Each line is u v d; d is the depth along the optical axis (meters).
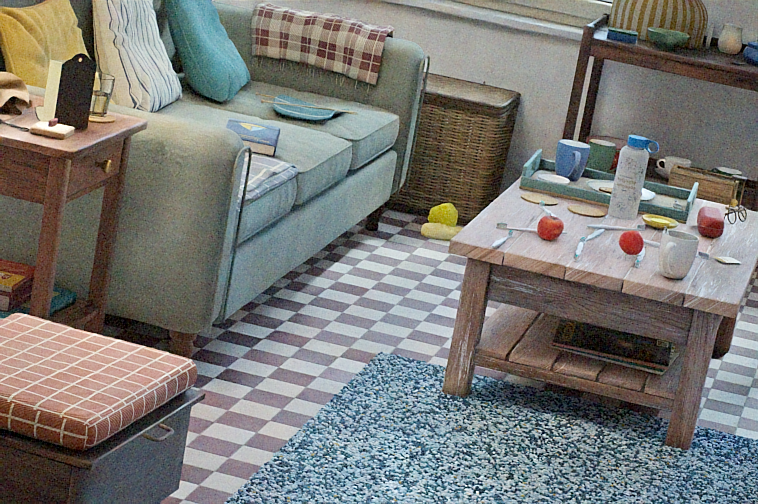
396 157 6.826
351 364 5.600
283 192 5.610
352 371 5.545
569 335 5.605
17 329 4.183
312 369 5.504
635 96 7.454
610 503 4.899
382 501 4.671
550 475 5.018
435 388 5.504
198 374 5.310
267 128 5.995
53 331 4.207
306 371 5.480
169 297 5.144
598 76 7.399
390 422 5.197
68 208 5.162
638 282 5.254
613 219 5.874
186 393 4.198
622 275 5.291
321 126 6.349
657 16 7.105
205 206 5.079
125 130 4.878
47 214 4.661
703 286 5.324
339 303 6.125
